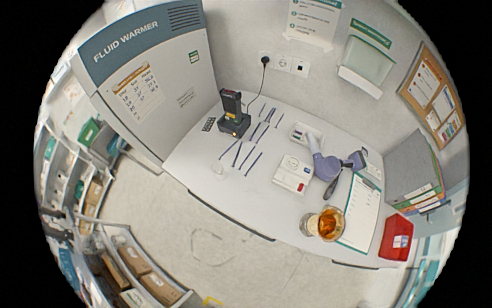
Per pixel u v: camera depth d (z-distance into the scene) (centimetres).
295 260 97.3
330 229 26.9
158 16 13.2
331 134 53.1
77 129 50.9
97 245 34.9
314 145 42.2
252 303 74.2
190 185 42.2
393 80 19.4
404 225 26.0
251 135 51.9
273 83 57.7
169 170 44.8
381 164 45.5
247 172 44.5
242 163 45.7
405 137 30.3
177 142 62.6
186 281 82.9
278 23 28.3
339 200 39.0
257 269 94.6
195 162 46.4
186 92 51.4
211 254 101.0
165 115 47.2
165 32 21.4
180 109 53.8
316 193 40.7
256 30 34.6
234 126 48.4
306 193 40.8
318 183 42.3
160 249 97.2
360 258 27.1
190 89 52.5
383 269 64.7
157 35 19.9
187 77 46.5
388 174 39.1
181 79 44.2
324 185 41.9
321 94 49.0
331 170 34.8
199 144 50.2
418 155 19.4
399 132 32.1
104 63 9.8
